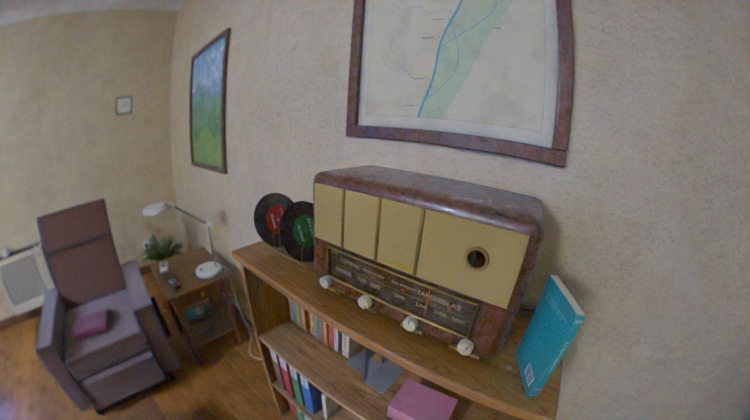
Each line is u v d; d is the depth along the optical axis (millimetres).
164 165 2167
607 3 273
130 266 1316
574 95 405
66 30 814
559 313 301
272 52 917
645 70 279
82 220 1007
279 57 898
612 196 405
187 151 1807
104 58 1279
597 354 468
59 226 868
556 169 475
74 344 714
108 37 1216
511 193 452
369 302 501
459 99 559
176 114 1891
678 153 277
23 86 659
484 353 384
